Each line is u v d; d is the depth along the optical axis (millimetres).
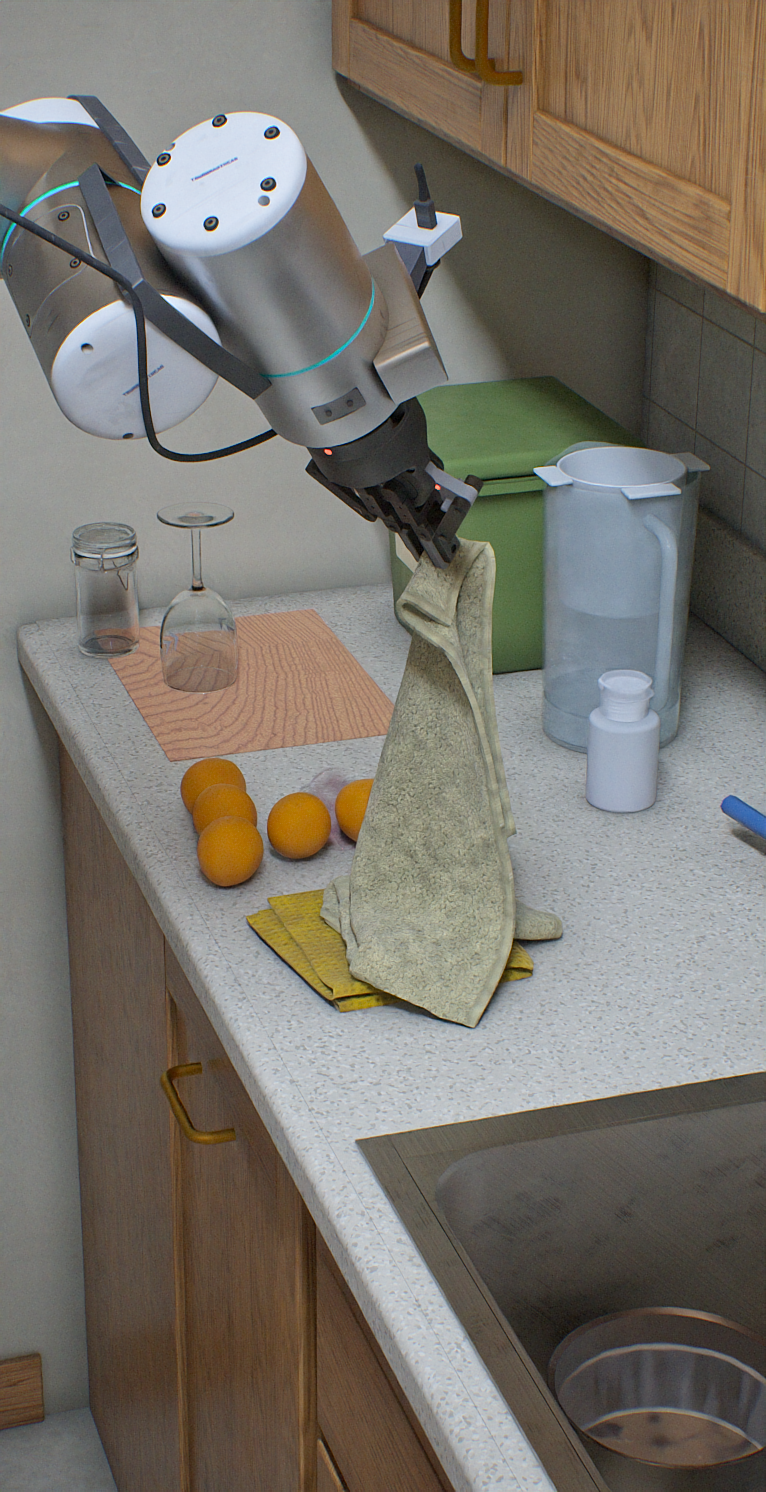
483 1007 1771
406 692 1809
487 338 2481
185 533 2467
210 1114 1985
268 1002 1797
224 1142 1871
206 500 2460
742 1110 1672
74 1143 2701
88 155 1536
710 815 2070
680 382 2464
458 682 1767
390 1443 1557
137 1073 2324
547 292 2480
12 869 2553
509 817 1773
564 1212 1657
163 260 1488
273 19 2300
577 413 2335
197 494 2455
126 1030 2350
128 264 1448
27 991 2613
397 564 2413
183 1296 2174
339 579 2535
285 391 1536
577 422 2310
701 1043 1748
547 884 1960
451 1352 1445
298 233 1447
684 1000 1800
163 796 2101
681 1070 1716
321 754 2176
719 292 1654
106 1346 2677
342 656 2371
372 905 1837
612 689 2048
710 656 2375
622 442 2257
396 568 2418
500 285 2463
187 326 1463
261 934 1871
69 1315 2785
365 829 1850
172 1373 2226
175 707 2264
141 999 2262
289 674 2332
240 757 2170
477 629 1751
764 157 1528
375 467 1614
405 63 2117
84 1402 2836
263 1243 1864
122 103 2289
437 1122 1658
